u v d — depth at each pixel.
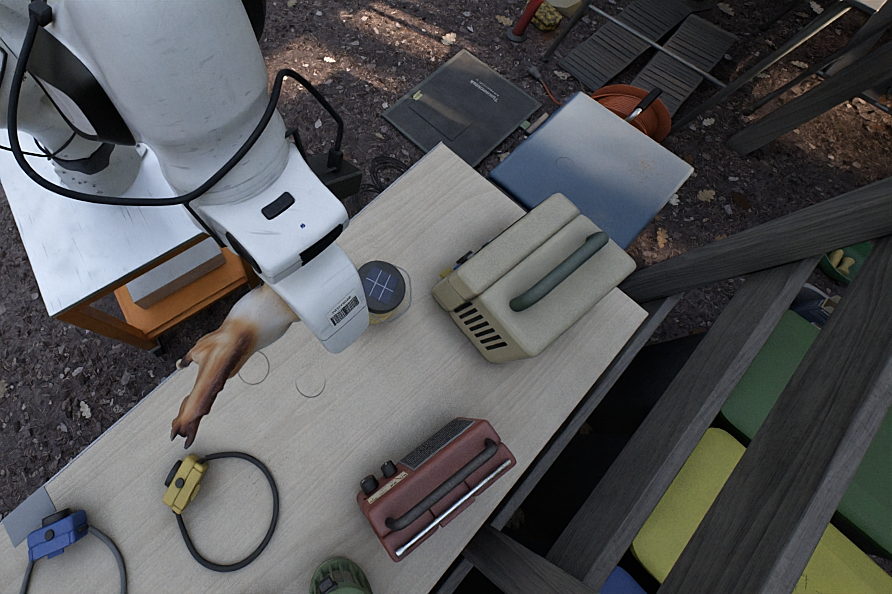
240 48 0.231
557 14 1.983
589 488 0.968
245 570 0.655
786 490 0.504
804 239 0.782
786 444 0.548
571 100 1.357
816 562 0.723
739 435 0.849
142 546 0.671
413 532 0.570
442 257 0.855
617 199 1.209
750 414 0.821
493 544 0.723
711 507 0.558
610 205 1.202
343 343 0.320
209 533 0.675
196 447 0.726
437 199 0.908
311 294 0.293
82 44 0.235
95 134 0.285
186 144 0.246
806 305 1.367
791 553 0.456
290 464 0.712
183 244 0.866
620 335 0.785
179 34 0.207
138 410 0.752
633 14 1.935
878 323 0.583
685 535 0.743
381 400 0.749
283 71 0.280
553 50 1.870
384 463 0.677
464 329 0.768
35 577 0.658
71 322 0.875
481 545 0.747
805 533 0.462
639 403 1.070
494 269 0.677
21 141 0.970
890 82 1.500
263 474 0.707
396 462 0.710
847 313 0.635
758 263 0.871
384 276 0.715
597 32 1.934
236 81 0.234
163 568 0.658
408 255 0.858
